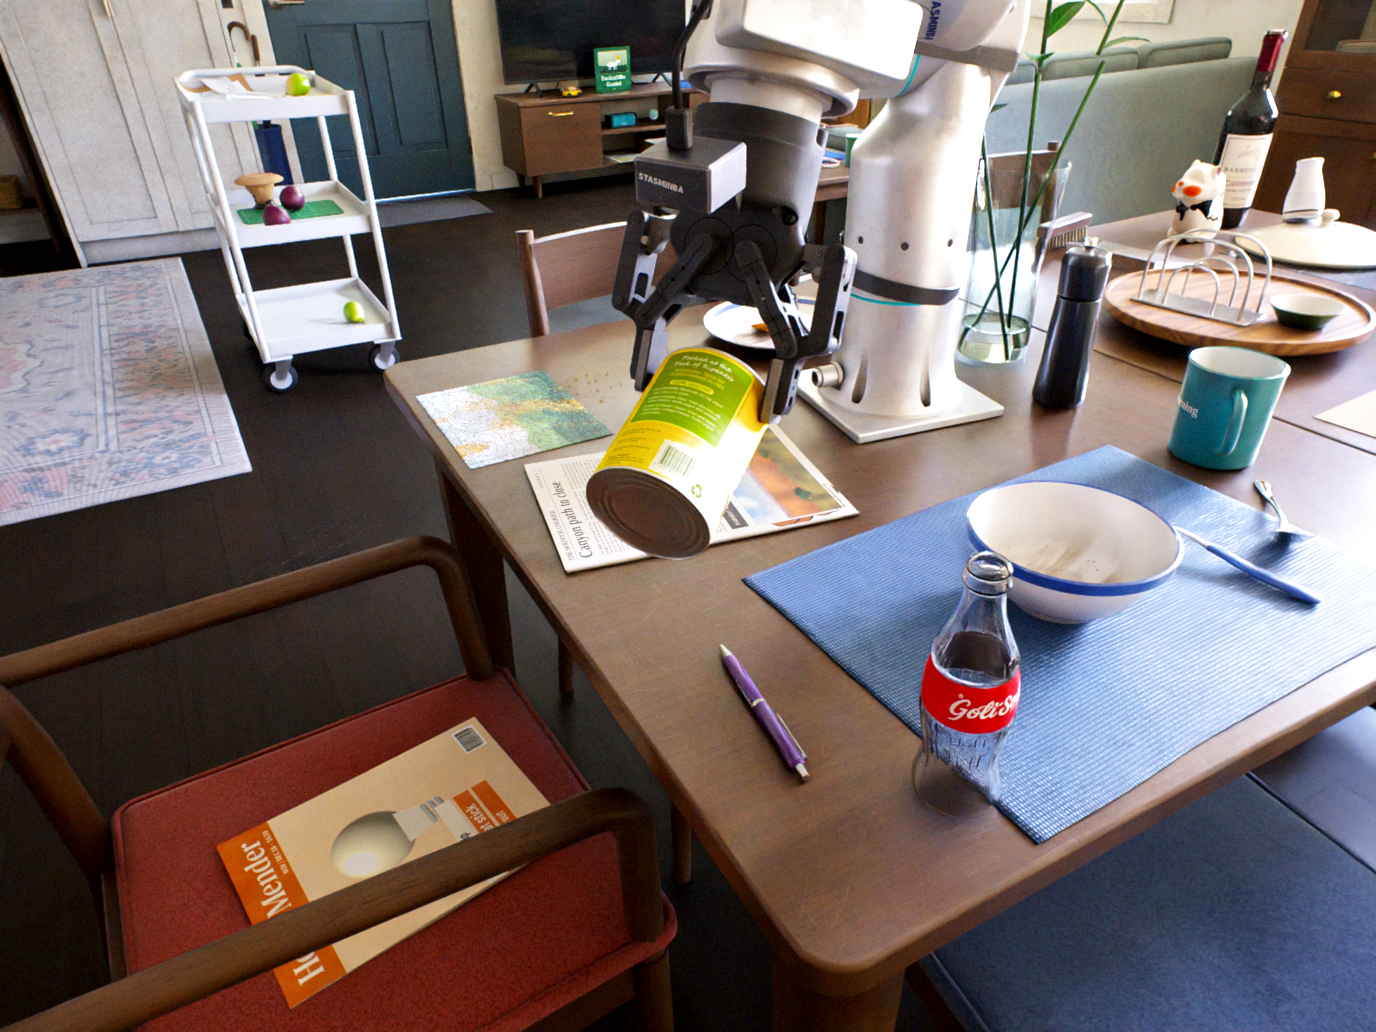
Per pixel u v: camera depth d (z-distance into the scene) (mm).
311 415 2847
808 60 476
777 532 831
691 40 505
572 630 716
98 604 2034
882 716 631
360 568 972
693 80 538
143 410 2879
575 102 5095
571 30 5140
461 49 5081
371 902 622
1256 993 769
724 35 468
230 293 3871
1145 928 816
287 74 4768
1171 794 574
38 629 1964
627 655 689
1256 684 653
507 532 838
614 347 1226
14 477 2521
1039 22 4896
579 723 1695
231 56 4094
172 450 2646
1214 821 909
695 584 765
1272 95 4017
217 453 2627
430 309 3678
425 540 1010
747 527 832
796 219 520
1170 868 861
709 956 1303
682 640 703
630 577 775
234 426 2775
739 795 574
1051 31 926
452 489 1199
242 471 2534
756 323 1277
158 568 2149
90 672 1843
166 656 1880
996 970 787
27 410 2887
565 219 4877
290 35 4702
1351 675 662
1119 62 3589
